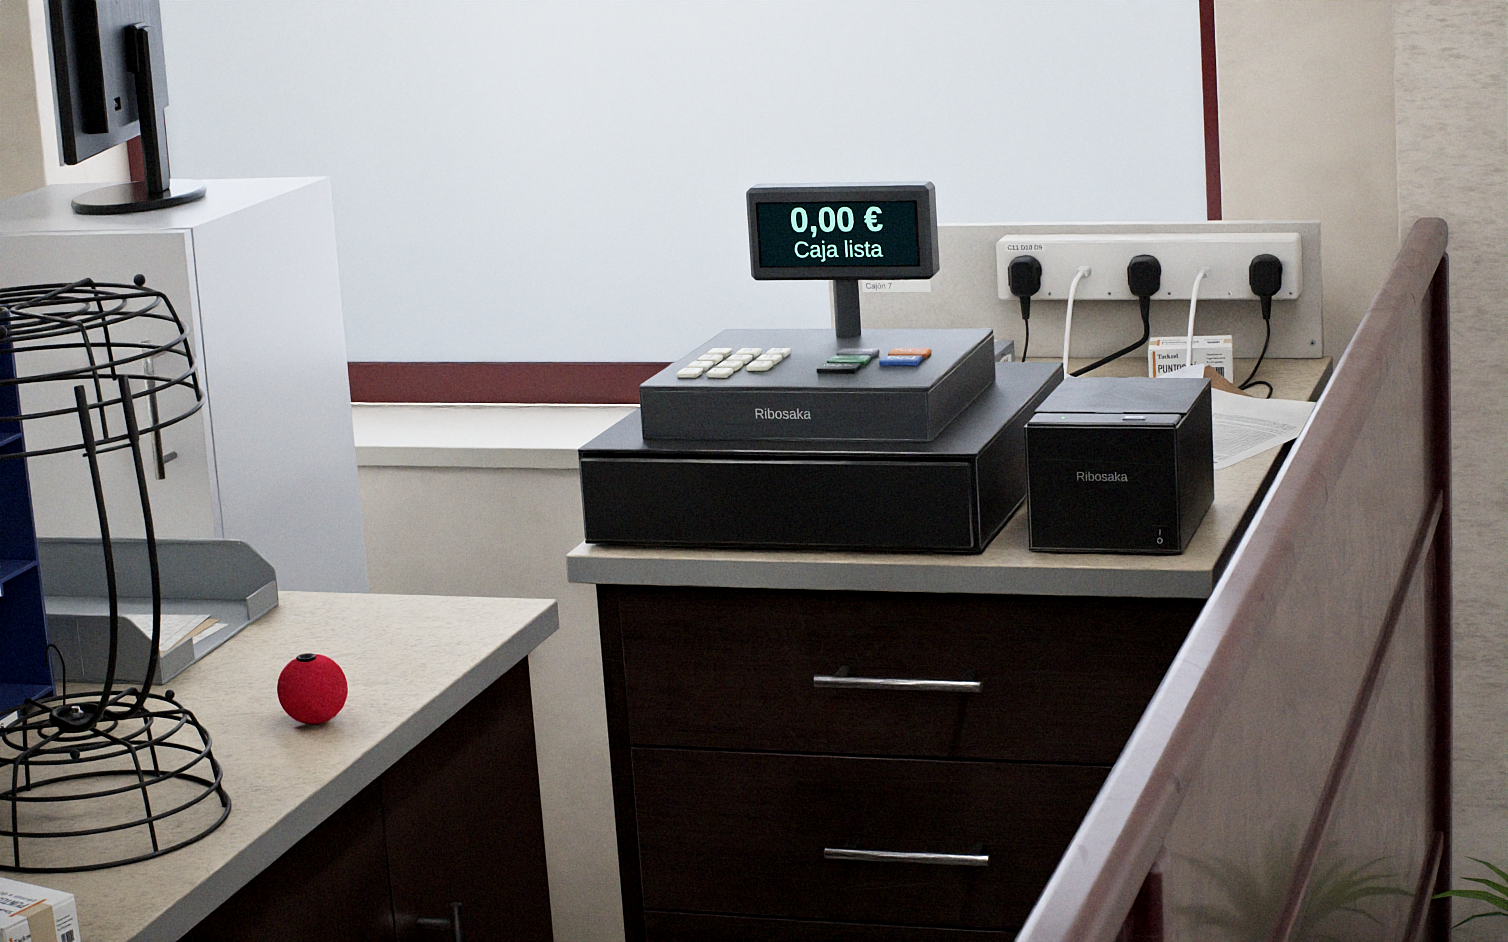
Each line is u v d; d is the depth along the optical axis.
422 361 4.467
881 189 3.127
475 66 4.331
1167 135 4.053
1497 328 3.467
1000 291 3.726
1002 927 2.990
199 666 2.703
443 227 4.406
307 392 3.804
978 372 3.119
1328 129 3.721
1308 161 3.738
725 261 4.287
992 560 2.884
